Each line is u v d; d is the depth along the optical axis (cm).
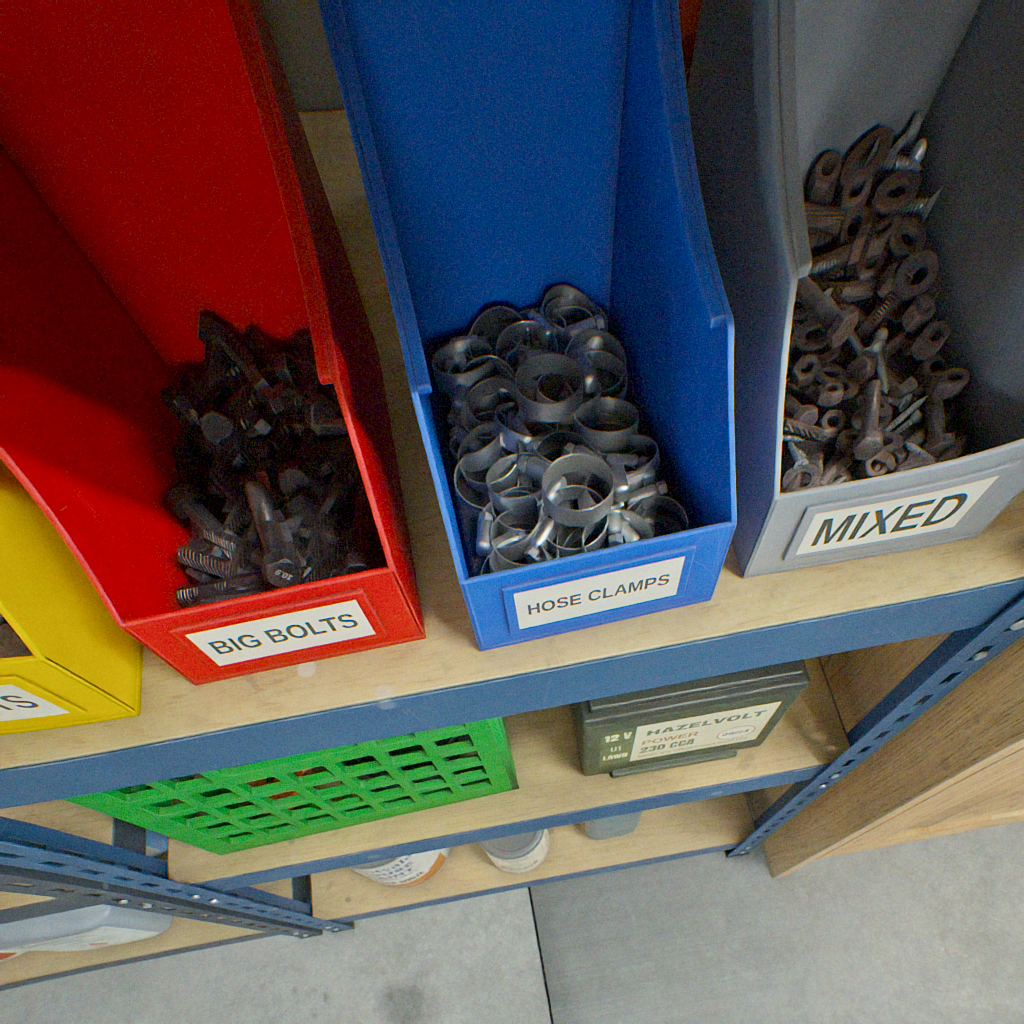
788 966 106.3
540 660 36.3
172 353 42.6
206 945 104.5
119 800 49.3
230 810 57.8
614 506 35.0
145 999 110.7
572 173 37.1
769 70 29.2
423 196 36.4
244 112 35.5
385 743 50.3
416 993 108.4
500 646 36.5
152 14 34.2
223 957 112.1
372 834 67.2
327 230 34.2
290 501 36.4
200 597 34.1
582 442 37.6
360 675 36.7
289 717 36.2
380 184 29.4
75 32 34.6
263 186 37.0
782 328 27.6
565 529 37.2
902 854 110.7
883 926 107.3
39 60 35.2
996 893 107.9
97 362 35.7
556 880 106.5
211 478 38.4
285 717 36.3
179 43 34.5
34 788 38.8
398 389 43.1
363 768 54.3
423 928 111.6
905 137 40.9
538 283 40.7
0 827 49.5
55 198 37.8
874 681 66.5
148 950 103.2
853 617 36.6
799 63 38.2
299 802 57.9
